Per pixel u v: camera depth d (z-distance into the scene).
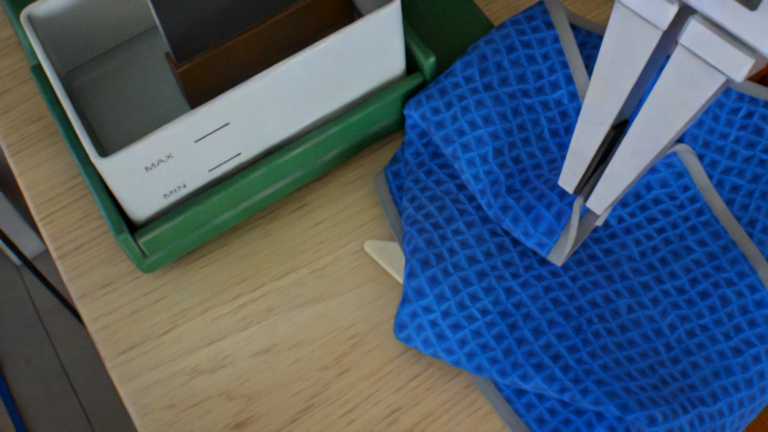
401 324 0.389
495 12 0.500
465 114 0.417
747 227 0.428
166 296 0.415
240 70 0.427
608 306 0.398
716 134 0.440
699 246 0.423
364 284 0.421
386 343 0.407
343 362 0.402
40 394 1.077
